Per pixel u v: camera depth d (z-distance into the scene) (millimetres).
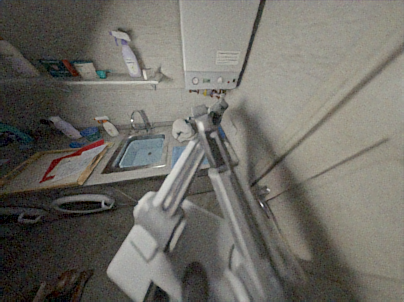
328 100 291
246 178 749
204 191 1412
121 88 871
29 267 906
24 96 787
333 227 316
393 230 221
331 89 282
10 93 760
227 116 1056
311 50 333
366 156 252
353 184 271
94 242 1032
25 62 583
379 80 221
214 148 332
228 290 302
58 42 636
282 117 451
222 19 481
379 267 241
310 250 385
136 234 284
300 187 410
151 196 340
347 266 293
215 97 1076
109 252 987
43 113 892
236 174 278
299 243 424
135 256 343
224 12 467
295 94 391
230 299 291
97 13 588
